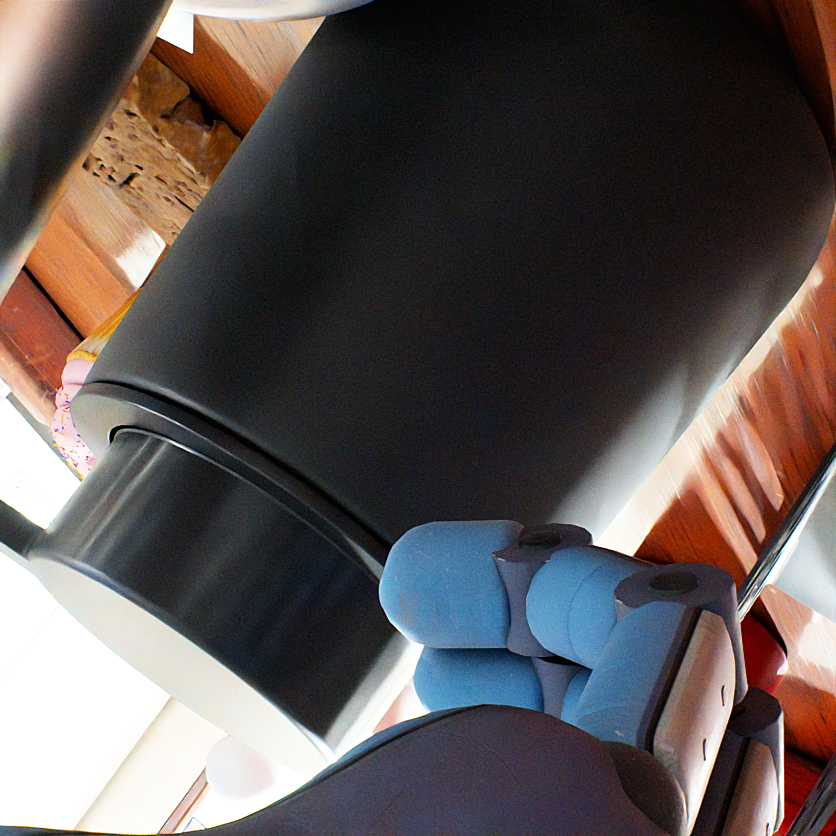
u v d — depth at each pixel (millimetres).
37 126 296
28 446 4356
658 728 213
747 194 379
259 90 536
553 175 365
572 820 197
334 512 352
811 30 377
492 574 260
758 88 378
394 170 366
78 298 778
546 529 265
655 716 215
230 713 389
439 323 358
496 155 365
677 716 216
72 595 385
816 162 390
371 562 356
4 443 4305
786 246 391
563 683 267
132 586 356
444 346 358
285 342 358
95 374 380
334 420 354
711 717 224
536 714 204
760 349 490
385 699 377
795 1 373
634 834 200
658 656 226
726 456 551
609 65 370
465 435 358
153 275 388
